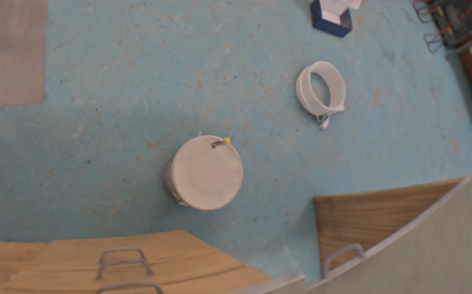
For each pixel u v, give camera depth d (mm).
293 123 1416
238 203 1223
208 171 983
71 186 1234
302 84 1443
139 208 1205
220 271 505
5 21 1602
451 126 1405
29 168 1256
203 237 1149
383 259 331
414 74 1613
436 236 332
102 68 1508
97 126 1370
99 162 1293
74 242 979
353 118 1436
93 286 499
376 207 785
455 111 1470
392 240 349
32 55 1515
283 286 324
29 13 1634
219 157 1008
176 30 1638
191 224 1177
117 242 950
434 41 1783
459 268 282
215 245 1130
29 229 1126
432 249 320
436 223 347
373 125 1416
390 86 1551
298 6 1793
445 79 1615
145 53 1561
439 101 1510
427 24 1894
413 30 1827
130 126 1379
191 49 1588
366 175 1270
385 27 1797
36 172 1250
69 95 1432
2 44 1534
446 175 1219
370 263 331
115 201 1215
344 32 1650
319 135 1386
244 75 1533
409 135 1380
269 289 325
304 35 1686
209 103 1451
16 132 1328
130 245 885
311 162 1316
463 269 278
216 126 1397
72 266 655
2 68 1470
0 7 1644
